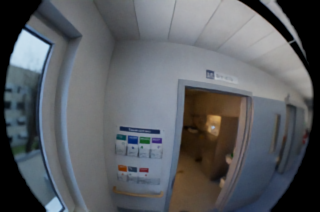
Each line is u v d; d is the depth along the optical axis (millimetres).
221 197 972
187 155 3326
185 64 918
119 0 402
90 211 368
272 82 1003
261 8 210
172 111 894
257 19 327
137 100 882
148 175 850
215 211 876
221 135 1801
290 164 943
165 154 875
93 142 669
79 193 369
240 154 953
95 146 693
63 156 379
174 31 738
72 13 261
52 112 372
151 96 890
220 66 940
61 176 348
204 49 938
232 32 571
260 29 392
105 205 633
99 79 733
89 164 569
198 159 2971
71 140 422
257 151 823
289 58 444
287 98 955
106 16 530
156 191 852
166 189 858
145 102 885
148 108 884
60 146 381
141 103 883
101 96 800
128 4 448
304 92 856
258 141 832
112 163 844
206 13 471
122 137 847
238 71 954
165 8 491
